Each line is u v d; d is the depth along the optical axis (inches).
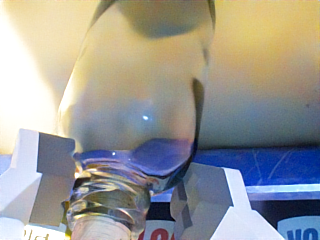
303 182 8.50
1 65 9.82
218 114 9.88
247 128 10.02
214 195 6.20
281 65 8.89
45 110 10.49
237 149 10.14
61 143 6.05
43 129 10.89
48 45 9.33
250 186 8.66
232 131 10.13
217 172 6.52
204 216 6.21
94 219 5.76
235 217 6.09
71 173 5.76
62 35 9.13
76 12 8.75
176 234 6.51
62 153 5.94
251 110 9.69
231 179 6.50
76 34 9.07
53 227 11.09
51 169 5.71
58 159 5.85
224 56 8.94
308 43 8.49
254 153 9.77
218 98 9.61
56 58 9.51
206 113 9.91
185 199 6.59
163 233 10.18
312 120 9.64
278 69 8.96
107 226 5.71
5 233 4.84
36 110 10.53
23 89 10.17
